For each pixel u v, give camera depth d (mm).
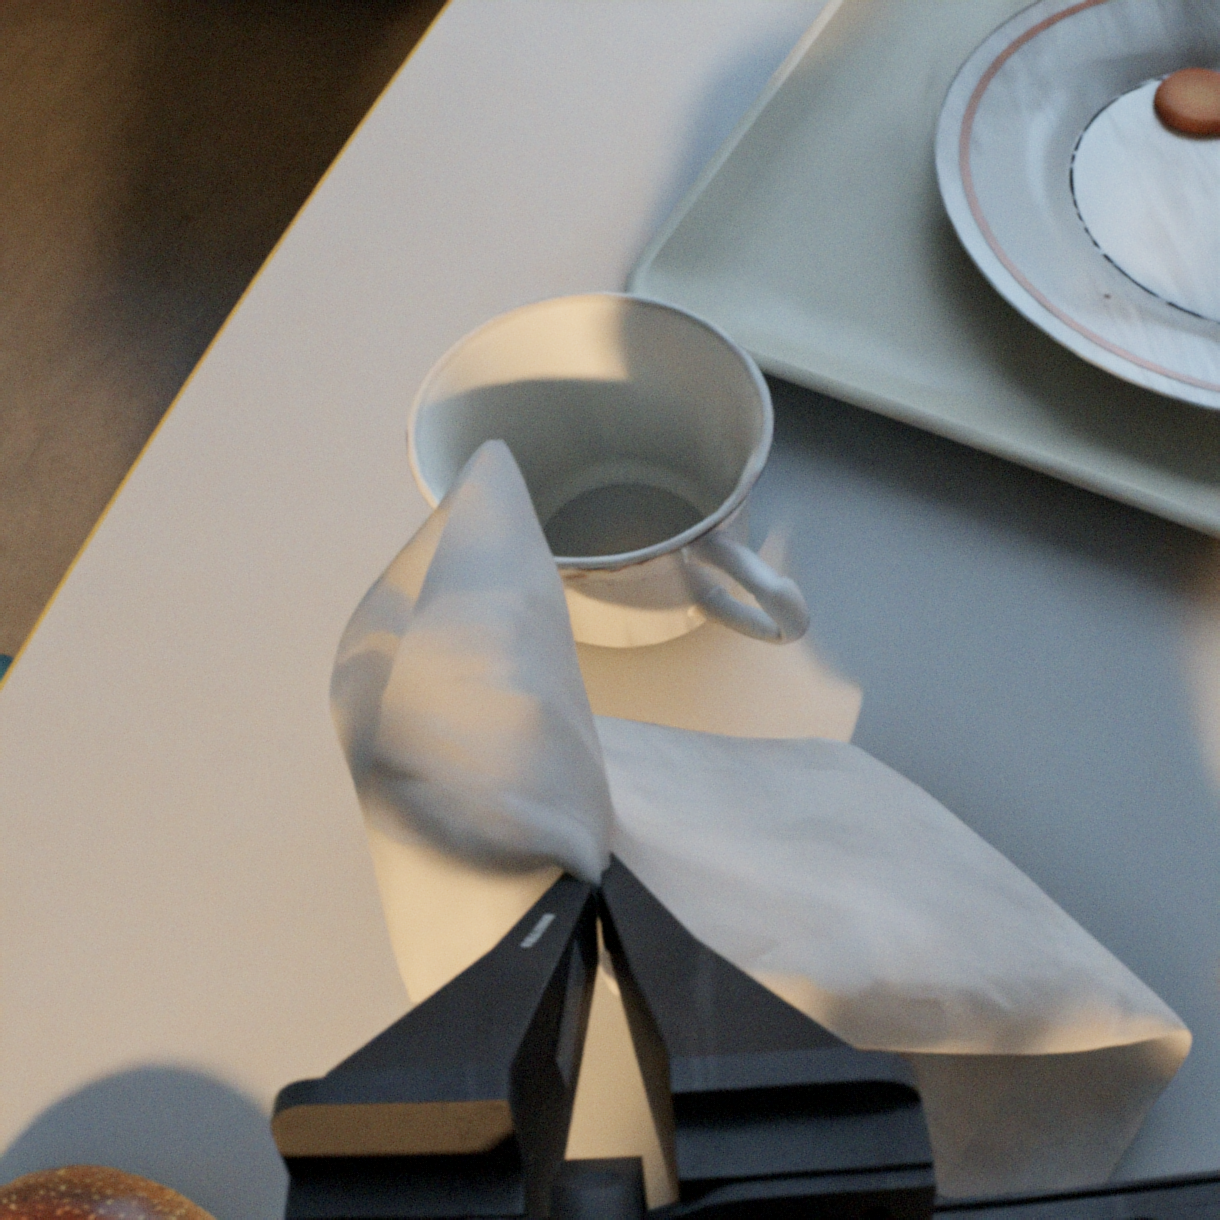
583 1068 439
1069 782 456
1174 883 442
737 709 474
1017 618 476
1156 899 441
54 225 1485
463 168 557
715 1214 196
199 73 1540
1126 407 497
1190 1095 419
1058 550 483
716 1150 200
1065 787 456
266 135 1500
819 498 497
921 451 500
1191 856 444
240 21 1563
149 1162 439
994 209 507
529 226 545
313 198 558
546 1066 231
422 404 415
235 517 514
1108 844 448
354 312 538
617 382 454
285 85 1522
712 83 561
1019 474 494
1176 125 525
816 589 486
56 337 1435
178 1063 450
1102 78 531
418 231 548
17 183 1511
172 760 485
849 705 471
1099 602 476
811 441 504
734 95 558
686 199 517
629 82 565
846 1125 202
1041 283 495
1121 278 504
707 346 419
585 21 578
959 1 565
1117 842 448
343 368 530
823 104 545
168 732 488
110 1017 456
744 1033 212
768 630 428
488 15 584
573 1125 433
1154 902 441
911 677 473
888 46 557
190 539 512
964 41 557
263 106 1514
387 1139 207
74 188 1500
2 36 1595
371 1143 208
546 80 569
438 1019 221
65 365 1422
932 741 465
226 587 505
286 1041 449
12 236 1486
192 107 1524
